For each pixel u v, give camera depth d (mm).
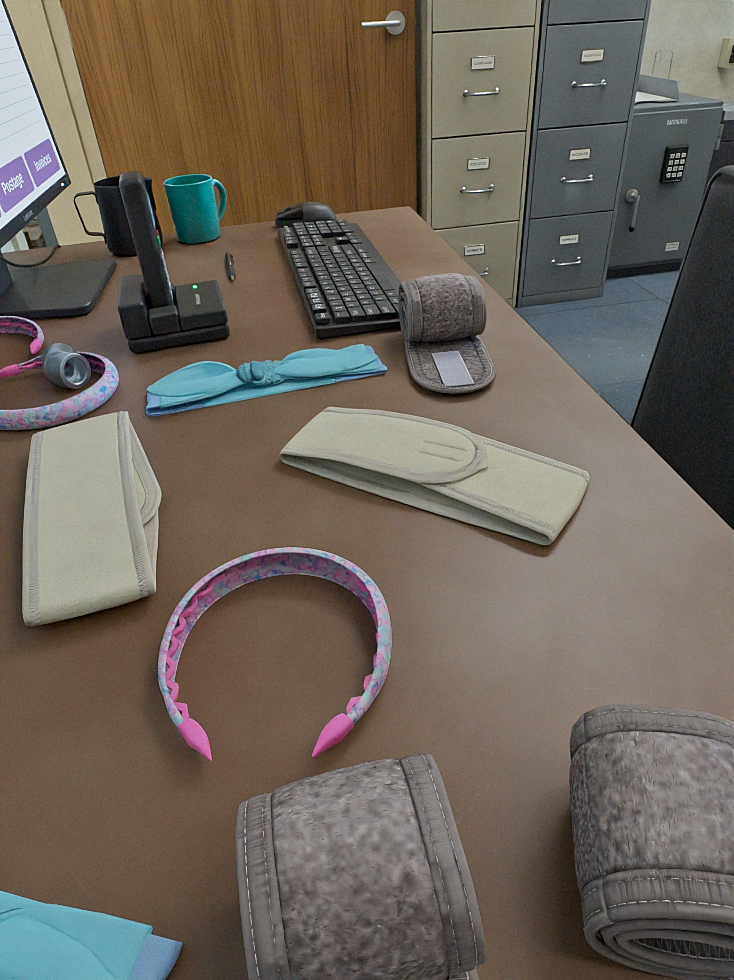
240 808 267
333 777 270
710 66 2866
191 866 305
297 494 530
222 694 381
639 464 538
